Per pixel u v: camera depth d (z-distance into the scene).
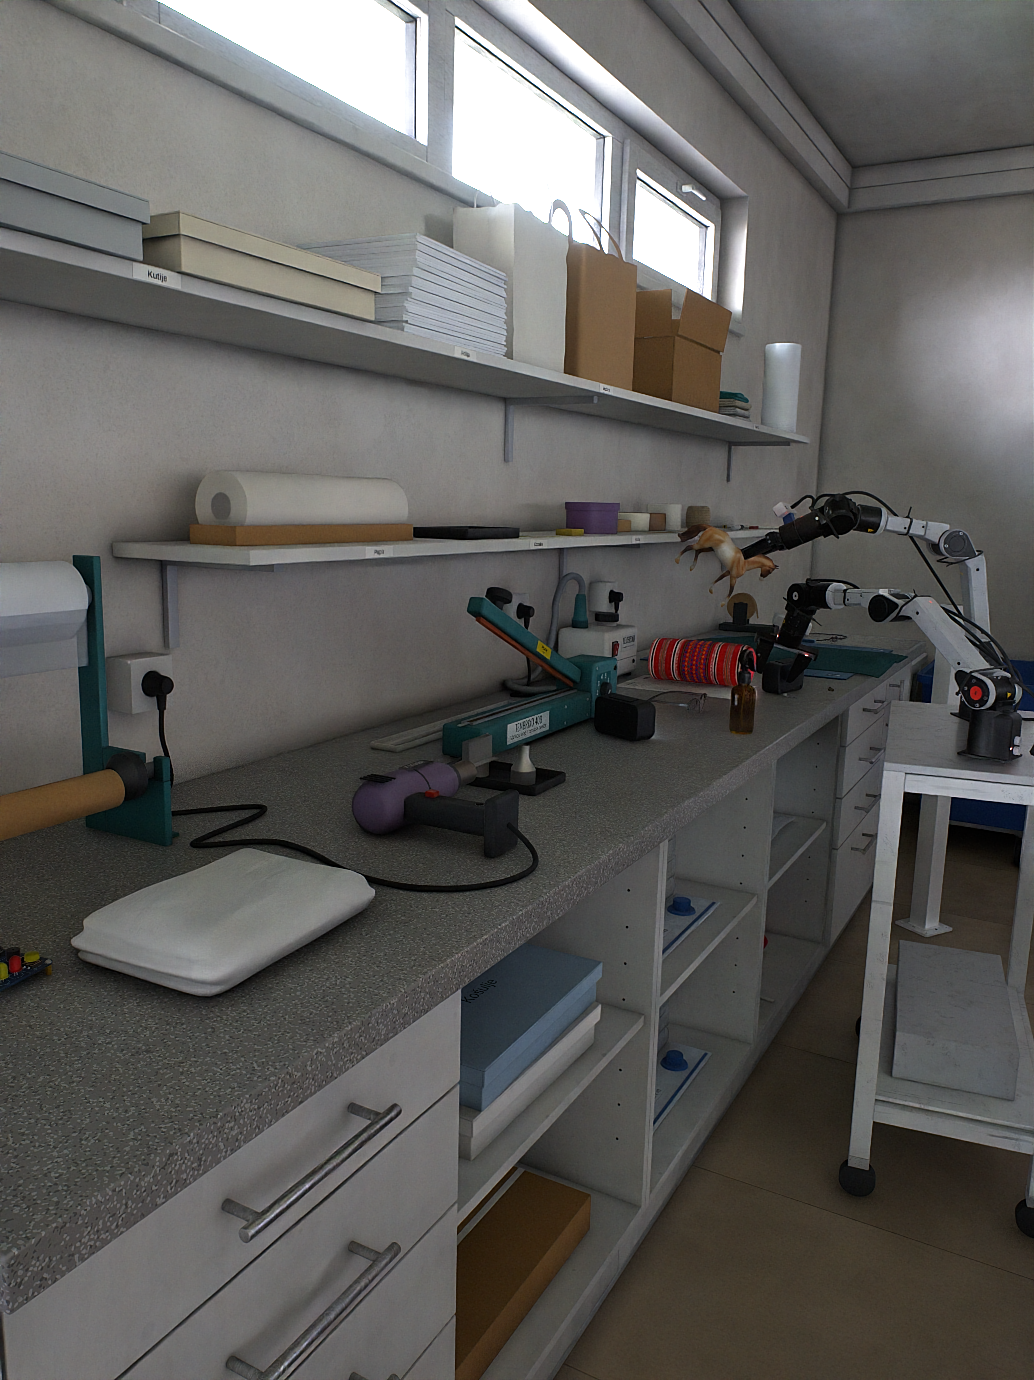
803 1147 2.270
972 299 4.549
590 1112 1.831
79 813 1.225
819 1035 2.755
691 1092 2.165
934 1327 1.777
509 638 1.901
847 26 3.289
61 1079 0.802
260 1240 0.881
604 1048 1.637
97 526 1.467
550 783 1.643
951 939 3.395
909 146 4.356
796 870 2.929
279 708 1.838
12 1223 0.643
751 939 2.331
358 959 1.023
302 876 1.088
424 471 2.145
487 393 2.295
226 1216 0.840
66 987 0.951
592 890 1.316
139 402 1.507
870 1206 2.082
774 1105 2.427
